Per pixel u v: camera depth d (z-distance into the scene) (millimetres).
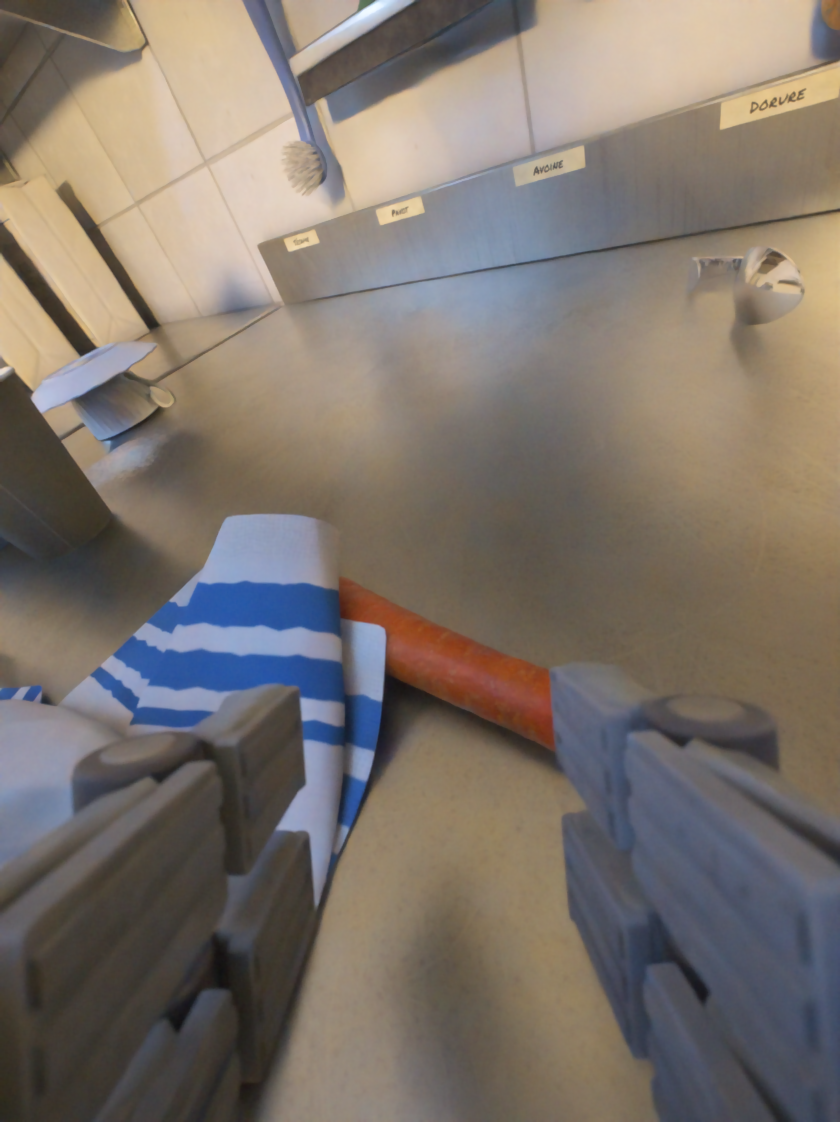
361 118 520
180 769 57
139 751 60
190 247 833
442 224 533
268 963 69
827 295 269
